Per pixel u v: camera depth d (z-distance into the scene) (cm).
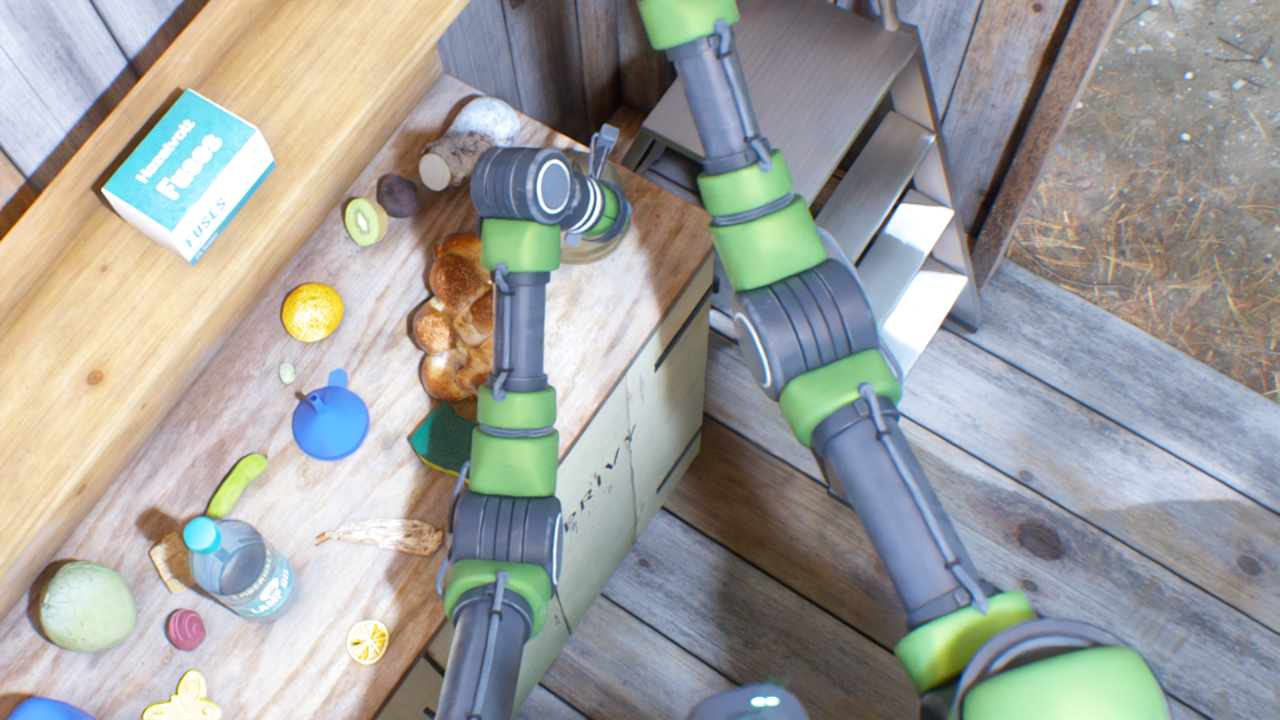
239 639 149.0
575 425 151.5
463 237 157.5
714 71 107.6
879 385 104.1
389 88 130.5
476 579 118.0
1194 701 208.5
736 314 112.3
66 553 156.8
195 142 123.3
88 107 137.1
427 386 153.7
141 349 124.0
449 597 120.0
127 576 154.3
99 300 126.9
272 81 133.0
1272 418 223.2
